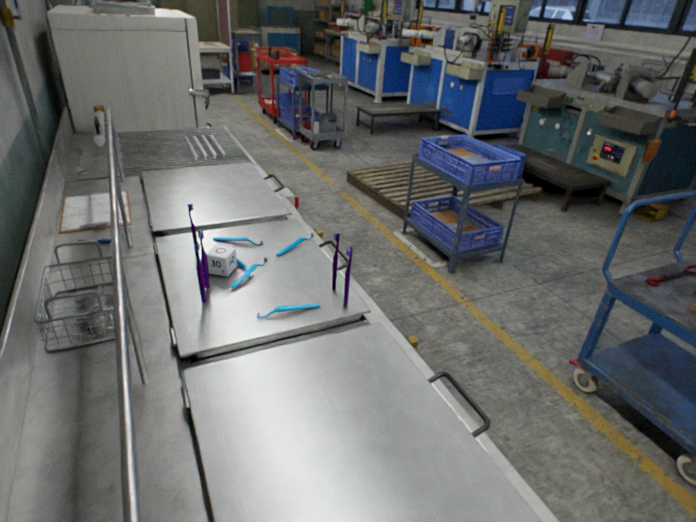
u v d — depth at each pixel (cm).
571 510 172.9
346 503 73.6
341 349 105.2
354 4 1180.9
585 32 613.9
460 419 93.3
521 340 258.5
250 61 821.2
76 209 166.7
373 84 804.8
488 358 244.0
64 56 234.1
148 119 264.4
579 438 201.9
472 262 332.4
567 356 248.8
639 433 206.1
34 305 109.7
